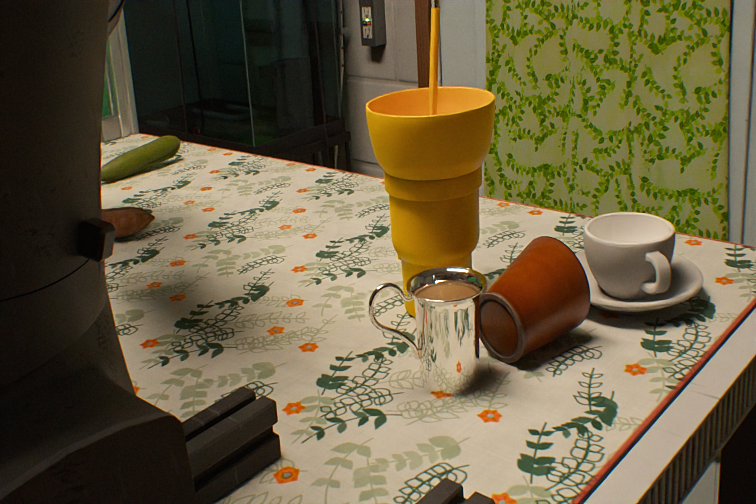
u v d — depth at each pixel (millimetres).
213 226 1182
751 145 1707
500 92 2079
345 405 731
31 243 314
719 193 1754
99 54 341
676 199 1828
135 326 908
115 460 294
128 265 1072
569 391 724
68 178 328
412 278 750
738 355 763
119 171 1420
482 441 667
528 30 1978
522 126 2053
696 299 862
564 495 600
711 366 749
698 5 1698
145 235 1170
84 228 339
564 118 1980
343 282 971
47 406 311
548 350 791
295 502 617
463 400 724
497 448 657
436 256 829
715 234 1780
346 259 1033
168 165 1495
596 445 651
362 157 2480
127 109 1726
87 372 341
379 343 829
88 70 330
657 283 806
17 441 291
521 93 2034
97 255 340
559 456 642
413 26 2234
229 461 637
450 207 818
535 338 758
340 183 1318
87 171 344
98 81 344
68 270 336
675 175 1818
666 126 1805
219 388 775
